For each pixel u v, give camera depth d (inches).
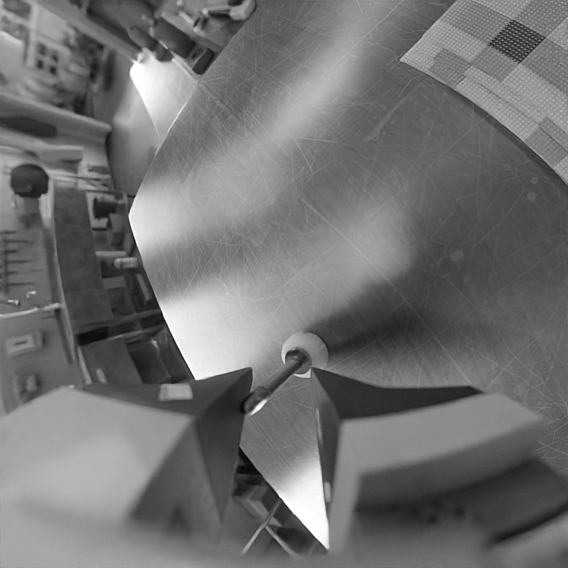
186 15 8.79
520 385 2.24
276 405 4.87
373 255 3.36
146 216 6.92
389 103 2.72
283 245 4.17
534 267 2.05
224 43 7.78
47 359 40.68
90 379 35.77
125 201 68.32
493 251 2.37
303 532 49.48
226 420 1.99
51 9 35.33
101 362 40.00
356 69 2.82
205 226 5.23
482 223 2.40
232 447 2.06
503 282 2.34
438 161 2.57
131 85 80.78
